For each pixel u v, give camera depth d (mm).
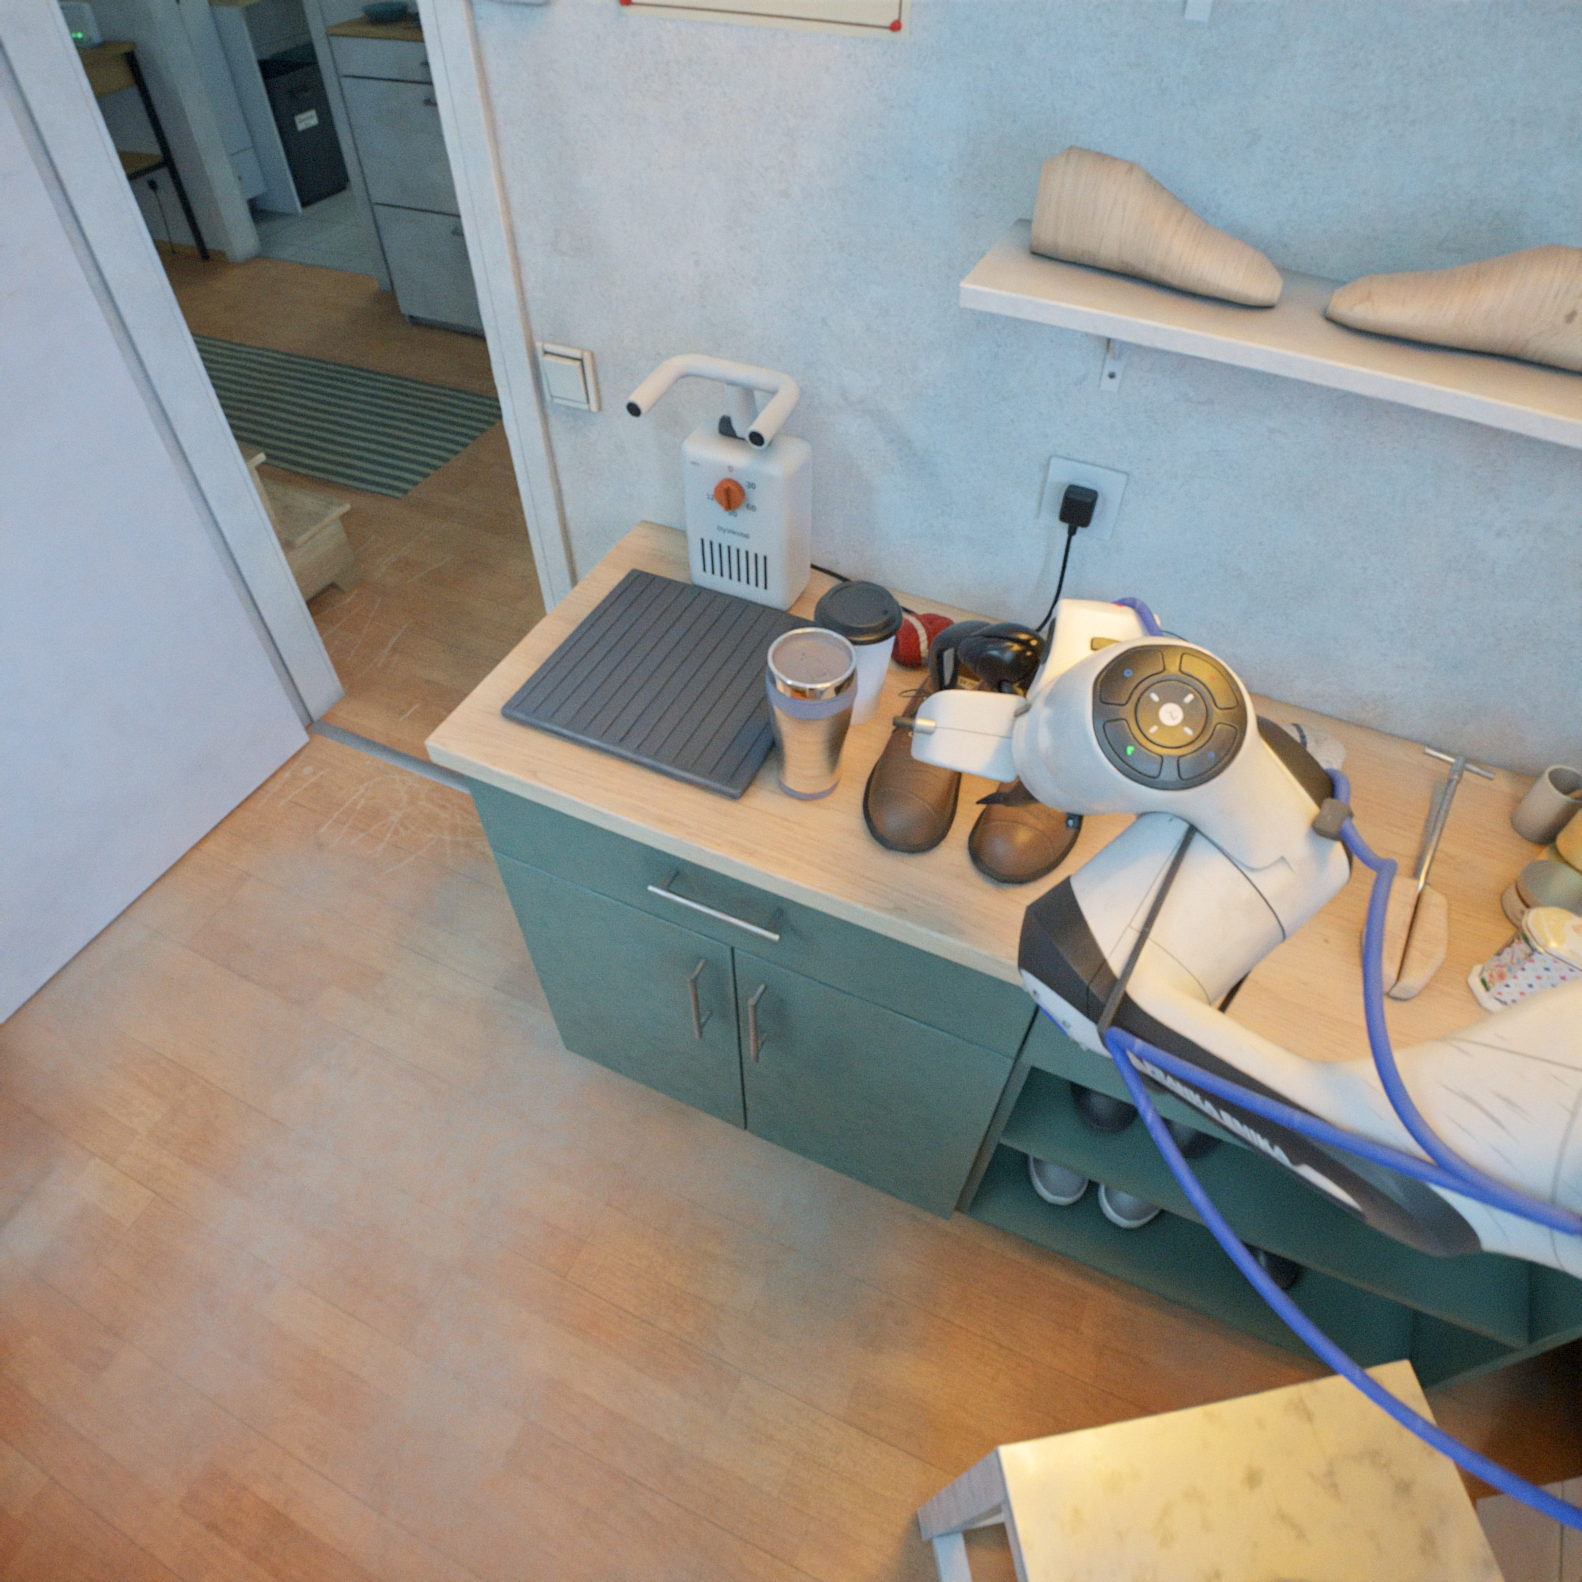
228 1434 1355
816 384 1115
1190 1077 399
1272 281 759
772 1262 1535
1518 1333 1103
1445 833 1011
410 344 3628
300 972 1865
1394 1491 779
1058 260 832
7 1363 1400
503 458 3086
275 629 2106
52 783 1713
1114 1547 758
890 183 928
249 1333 1446
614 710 1091
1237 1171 1237
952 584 1231
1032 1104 1297
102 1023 1784
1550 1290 1093
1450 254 776
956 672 849
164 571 1777
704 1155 1647
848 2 831
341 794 2162
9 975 1753
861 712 1090
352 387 3394
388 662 2449
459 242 3358
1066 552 1102
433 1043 1774
